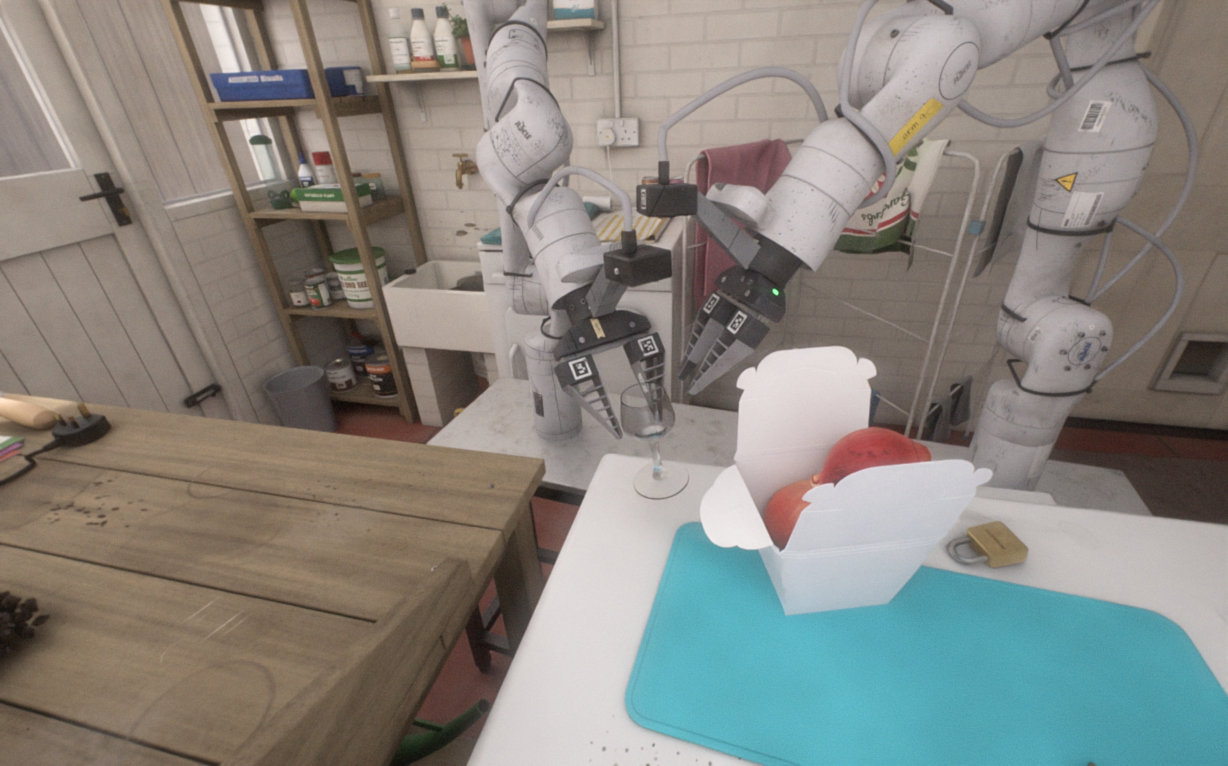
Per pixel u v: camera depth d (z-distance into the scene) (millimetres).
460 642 1408
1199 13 1531
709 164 1428
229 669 435
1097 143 555
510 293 886
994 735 378
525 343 944
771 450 516
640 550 542
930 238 1829
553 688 422
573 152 1964
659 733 390
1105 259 659
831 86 1683
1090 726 381
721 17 1662
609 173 1970
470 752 952
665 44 1732
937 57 391
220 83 1791
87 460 694
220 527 578
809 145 444
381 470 654
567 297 536
